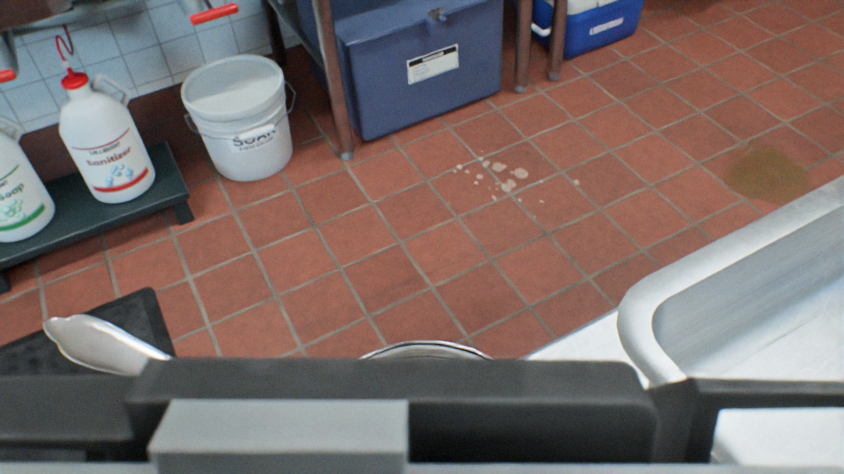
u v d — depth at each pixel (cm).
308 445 6.2
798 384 7.8
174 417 6.5
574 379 7.1
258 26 220.8
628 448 7.0
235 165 181.5
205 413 6.5
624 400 6.8
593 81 209.0
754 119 192.9
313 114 204.8
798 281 37.6
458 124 198.1
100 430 7.0
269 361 7.3
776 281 36.2
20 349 150.5
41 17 132.8
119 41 202.6
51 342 151.4
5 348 151.4
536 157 186.6
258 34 222.5
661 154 184.9
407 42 177.5
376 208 176.4
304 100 209.8
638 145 187.9
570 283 156.7
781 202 170.6
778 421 34.2
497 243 166.1
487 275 159.5
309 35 200.2
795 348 36.9
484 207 174.6
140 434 6.9
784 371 36.0
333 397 6.8
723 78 206.7
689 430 7.9
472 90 199.0
